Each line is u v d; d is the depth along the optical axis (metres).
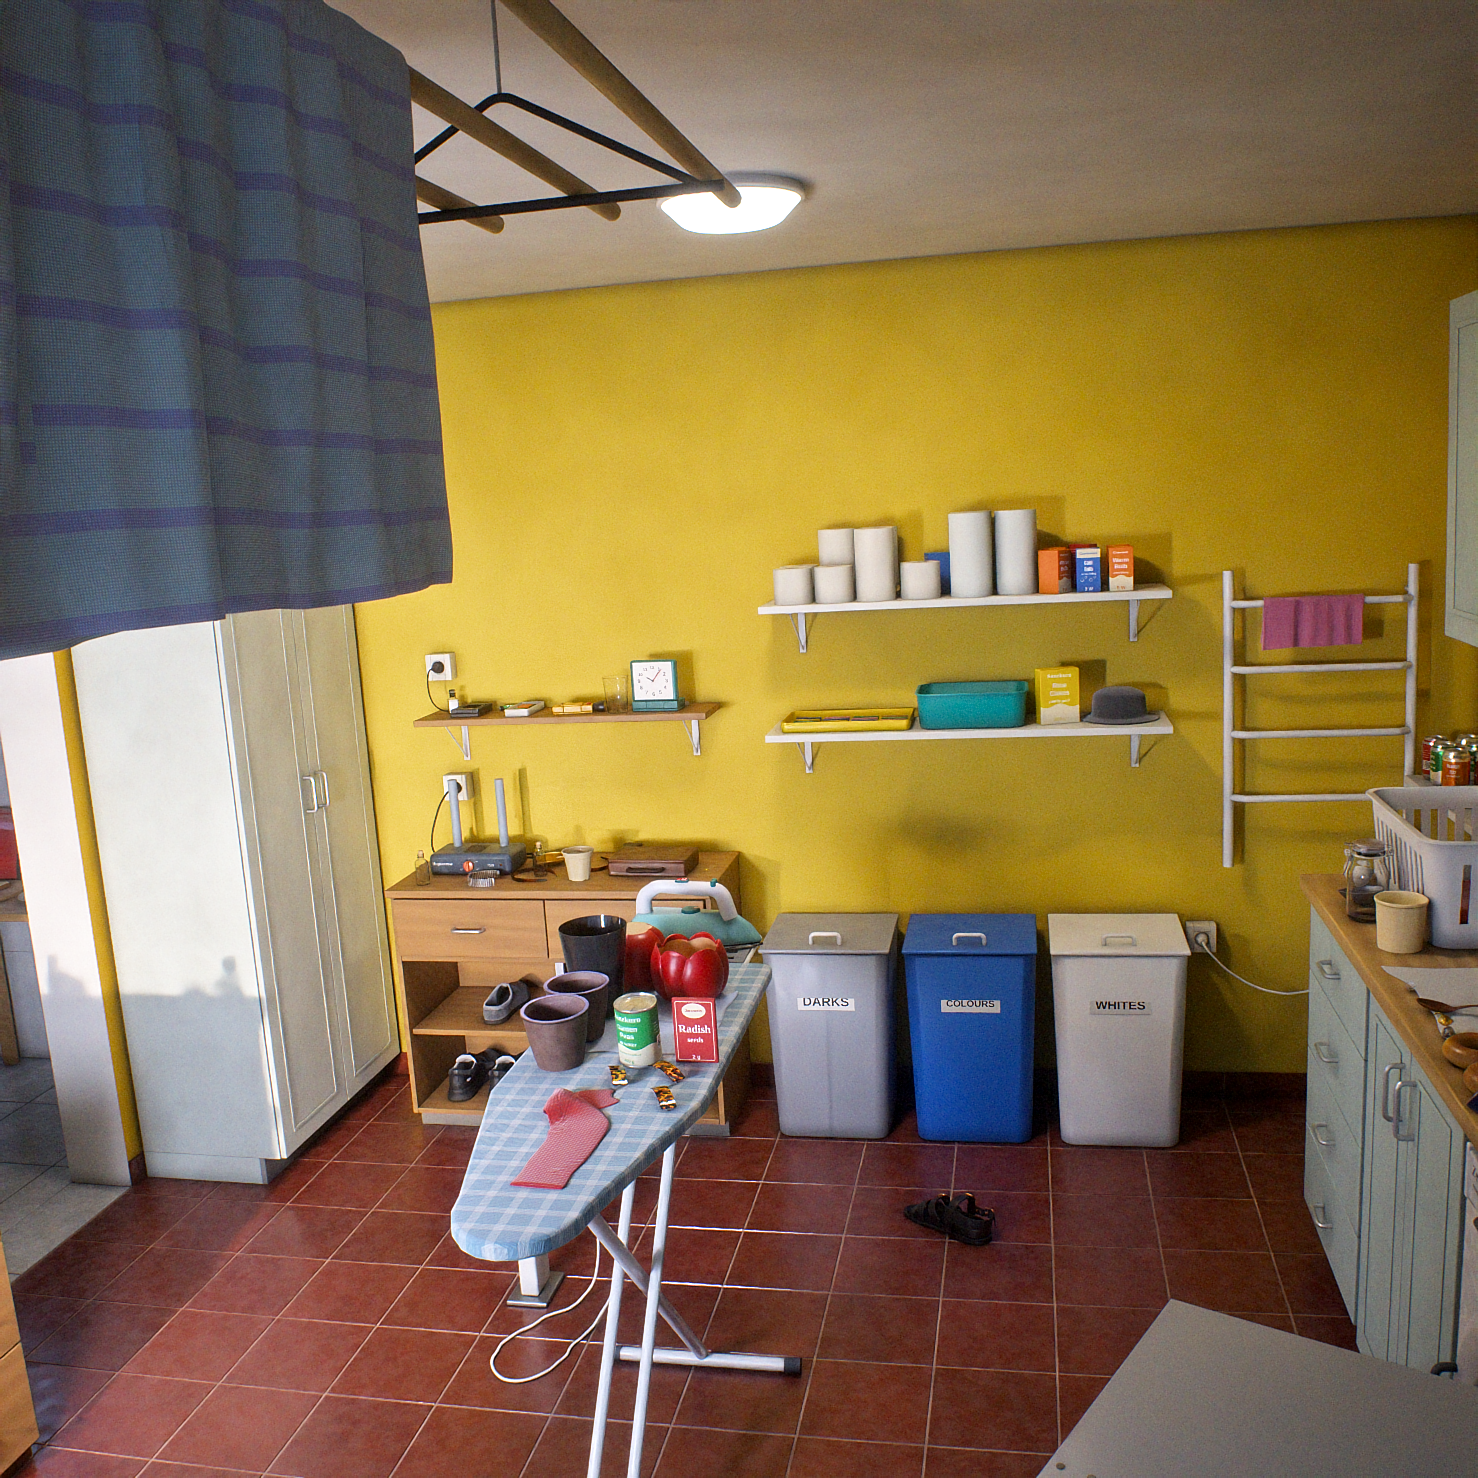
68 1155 3.943
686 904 3.859
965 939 3.878
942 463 3.929
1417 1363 2.299
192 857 3.749
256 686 3.782
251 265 0.814
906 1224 3.490
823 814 4.181
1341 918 2.851
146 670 3.676
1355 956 2.646
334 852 4.191
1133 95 2.270
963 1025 3.833
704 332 3.996
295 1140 3.915
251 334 0.817
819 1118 3.979
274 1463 2.713
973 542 3.712
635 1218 3.601
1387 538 3.727
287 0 0.831
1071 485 3.869
